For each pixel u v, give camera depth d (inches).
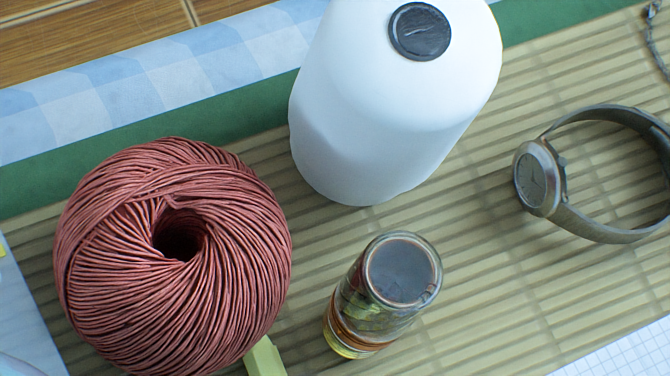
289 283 22.43
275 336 23.86
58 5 46.50
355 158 22.37
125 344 21.40
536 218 25.19
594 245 25.22
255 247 21.47
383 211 24.78
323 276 24.28
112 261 21.11
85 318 21.52
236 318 21.43
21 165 23.97
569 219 24.63
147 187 21.44
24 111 24.46
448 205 25.00
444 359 24.21
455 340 24.33
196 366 21.77
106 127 24.56
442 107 20.99
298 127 23.26
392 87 20.83
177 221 22.06
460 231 24.90
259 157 24.70
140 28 46.72
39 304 23.39
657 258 25.34
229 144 24.68
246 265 21.35
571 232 24.92
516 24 26.17
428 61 20.97
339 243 24.49
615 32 26.48
